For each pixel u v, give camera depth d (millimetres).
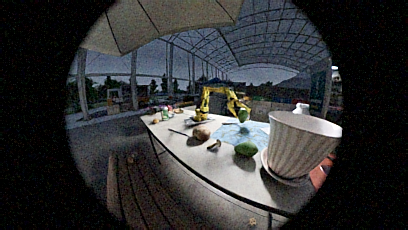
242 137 352
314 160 53
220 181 150
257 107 1615
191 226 126
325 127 71
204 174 174
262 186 113
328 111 491
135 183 258
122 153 448
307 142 64
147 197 209
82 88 1439
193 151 272
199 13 711
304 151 68
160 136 366
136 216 111
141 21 673
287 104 1168
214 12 693
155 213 150
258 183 124
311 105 907
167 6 552
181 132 423
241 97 2461
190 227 122
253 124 502
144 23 727
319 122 90
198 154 256
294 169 80
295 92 1376
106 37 608
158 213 153
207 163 214
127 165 369
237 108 2022
